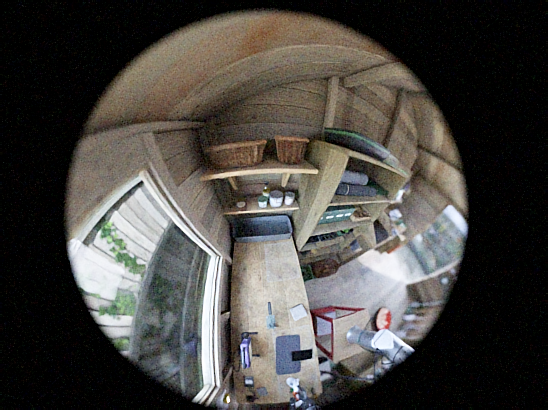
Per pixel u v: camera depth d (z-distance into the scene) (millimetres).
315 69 145
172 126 171
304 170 395
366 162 606
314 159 463
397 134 319
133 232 377
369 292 867
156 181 176
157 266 550
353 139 245
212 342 202
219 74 102
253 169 384
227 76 123
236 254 797
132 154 81
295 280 632
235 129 453
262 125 453
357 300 851
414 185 669
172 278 682
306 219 654
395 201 821
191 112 209
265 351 268
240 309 483
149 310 268
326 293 1066
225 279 624
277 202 666
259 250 827
